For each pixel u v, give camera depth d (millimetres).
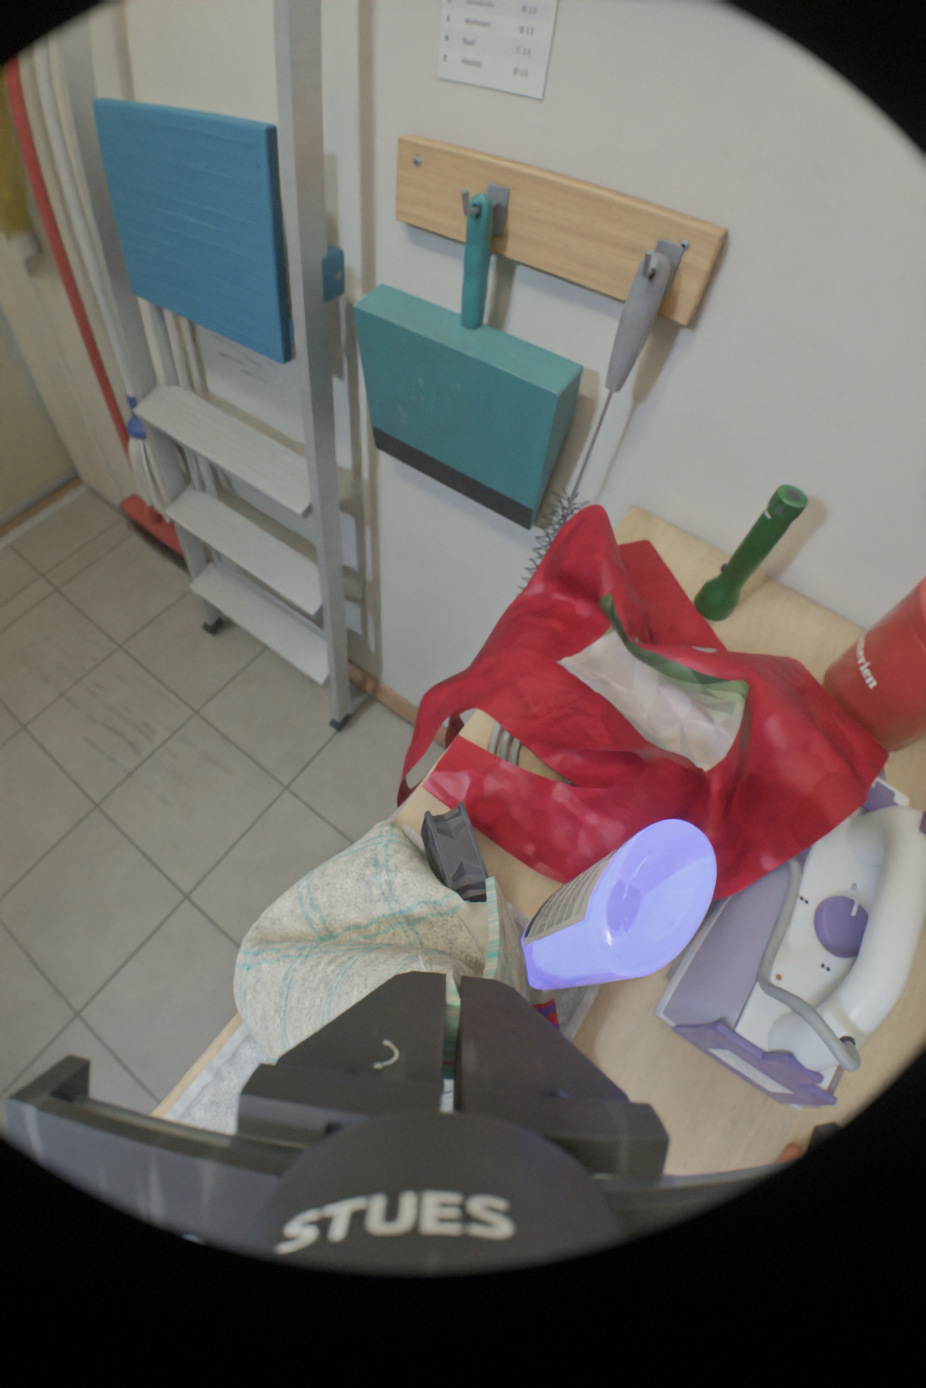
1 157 832
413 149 505
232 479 1206
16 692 1406
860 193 346
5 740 1329
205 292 694
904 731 446
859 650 470
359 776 1336
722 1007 342
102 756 1326
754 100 348
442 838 361
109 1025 1007
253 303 656
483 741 468
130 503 1515
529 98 437
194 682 1455
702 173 403
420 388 638
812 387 455
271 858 1219
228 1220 74
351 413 840
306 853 1230
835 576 547
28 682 1424
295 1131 87
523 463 626
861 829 345
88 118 629
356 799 1305
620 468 626
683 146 398
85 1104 92
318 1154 73
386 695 1427
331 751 1368
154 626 1546
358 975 234
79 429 1564
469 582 930
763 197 388
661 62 365
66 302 1156
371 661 1375
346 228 634
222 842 1232
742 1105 322
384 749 1378
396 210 560
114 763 1318
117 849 1206
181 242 662
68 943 1086
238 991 330
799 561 562
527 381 534
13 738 1334
